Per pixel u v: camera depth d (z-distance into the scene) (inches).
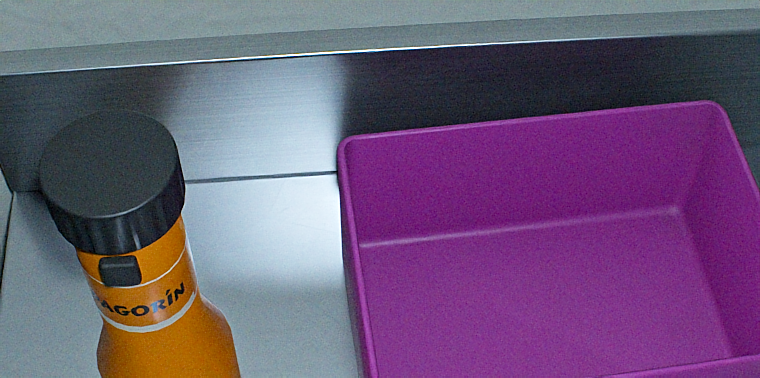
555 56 18.67
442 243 19.59
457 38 18.38
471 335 18.48
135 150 13.52
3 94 18.27
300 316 18.83
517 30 18.50
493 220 19.61
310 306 18.95
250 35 18.42
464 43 18.32
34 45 18.47
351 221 16.39
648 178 19.24
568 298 18.91
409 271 19.24
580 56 18.72
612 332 18.51
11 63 18.06
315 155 20.25
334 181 20.56
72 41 18.48
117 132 13.70
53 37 18.37
